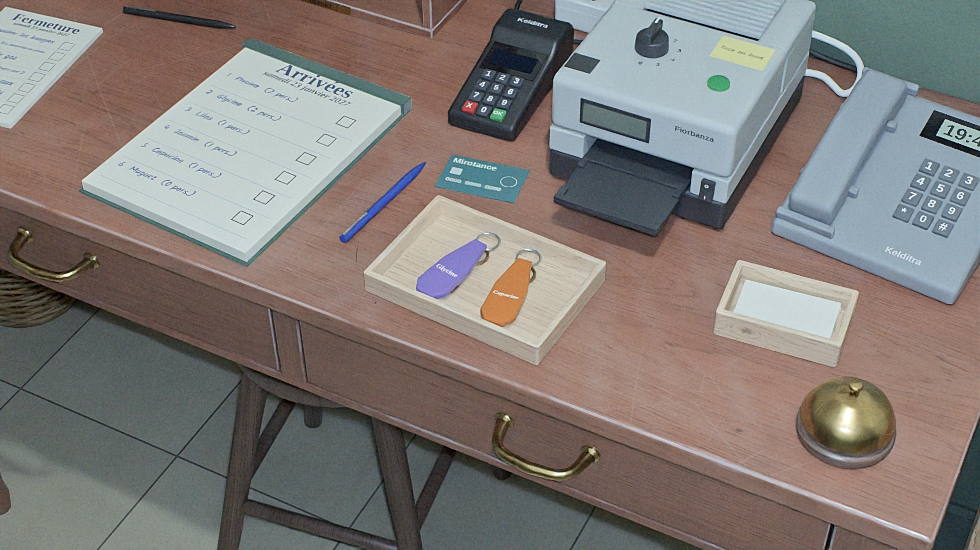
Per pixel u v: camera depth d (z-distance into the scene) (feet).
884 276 4.670
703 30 4.922
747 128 4.677
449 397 4.744
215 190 4.943
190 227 4.813
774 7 5.015
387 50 5.581
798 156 5.121
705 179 4.710
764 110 4.820
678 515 4.576
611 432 4.309
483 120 5.172
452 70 5.488
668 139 4.685
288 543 7.010
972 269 4.630
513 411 4.633
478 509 7.144
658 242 4.815
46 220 5.006
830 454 4.134
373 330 4.548
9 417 7.578
